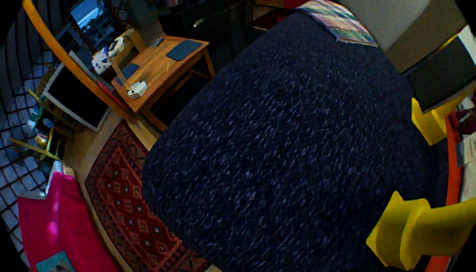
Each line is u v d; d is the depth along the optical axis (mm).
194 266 613
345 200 193
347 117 257
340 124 253
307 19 457
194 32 998
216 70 1175
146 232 719
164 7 2501
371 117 249
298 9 534
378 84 285
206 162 253
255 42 422
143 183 273
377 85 284
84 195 857
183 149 268
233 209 214
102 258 458
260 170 237
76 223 493
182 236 229
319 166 226
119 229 721
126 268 568
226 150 258
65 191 608
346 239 161
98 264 381
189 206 225
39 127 669
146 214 777
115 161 977
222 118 287
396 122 232
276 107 284
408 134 211
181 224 222
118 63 888
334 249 158
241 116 284
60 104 620
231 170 242
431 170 149
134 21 2229
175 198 234
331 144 239
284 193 216
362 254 137
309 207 200
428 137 177
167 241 693
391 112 245
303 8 502
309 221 190
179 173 249
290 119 270
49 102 636
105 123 1201
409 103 246
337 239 166
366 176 201
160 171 256
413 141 200
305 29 414
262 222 200
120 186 877
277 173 231
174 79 710
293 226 191
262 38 421
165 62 706
